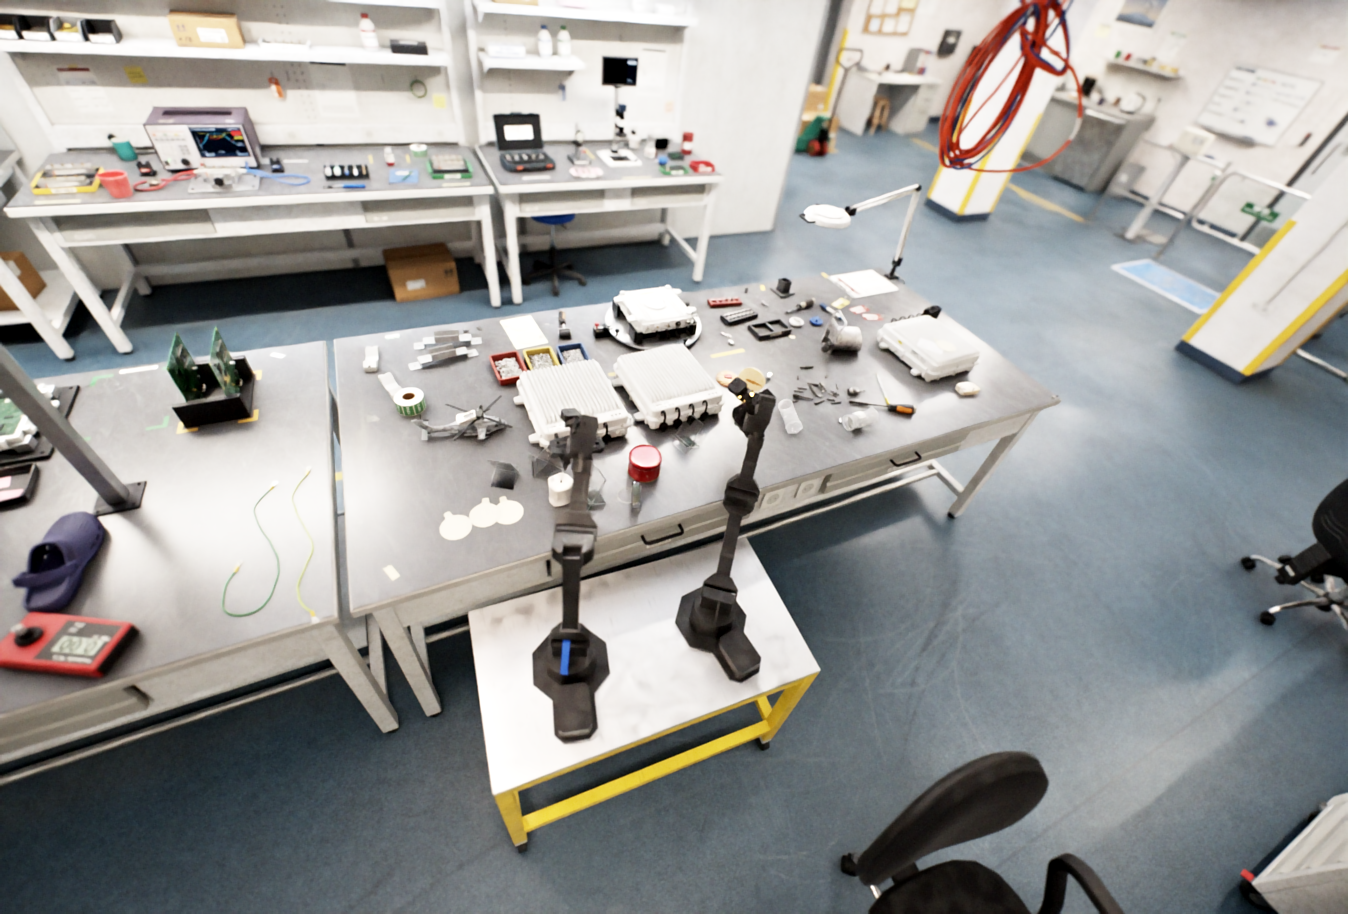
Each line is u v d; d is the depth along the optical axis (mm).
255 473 1602
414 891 1627
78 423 1659
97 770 1747
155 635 1251
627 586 1686
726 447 1906
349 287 3854
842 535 2771
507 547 1521
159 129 2787
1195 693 2371
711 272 4630
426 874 1657
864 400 2189
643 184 3676
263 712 1916
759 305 2632
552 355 2121
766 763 1982
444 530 1536
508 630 1544
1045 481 3234
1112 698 2311
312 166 3192
